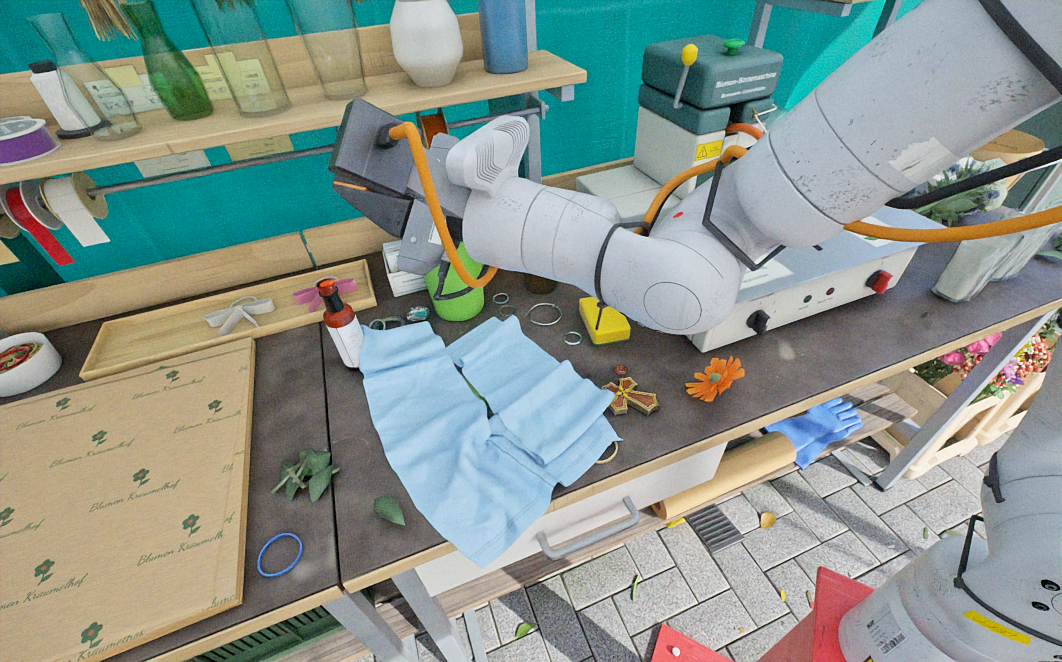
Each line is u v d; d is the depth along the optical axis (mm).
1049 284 853
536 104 920
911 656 423
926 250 951
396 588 1093
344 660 994
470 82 751
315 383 773
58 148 624
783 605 1286
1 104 677
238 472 635
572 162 1380
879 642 454
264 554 568
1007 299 829
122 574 542
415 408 713
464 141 326
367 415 718
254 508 614
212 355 812
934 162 207
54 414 730
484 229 355
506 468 628
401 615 1051
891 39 198
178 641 504
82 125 655
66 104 636
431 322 871
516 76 762
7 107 681
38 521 598
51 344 832
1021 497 323
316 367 801
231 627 513
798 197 236
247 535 587
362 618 719
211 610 513
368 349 772
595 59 1207
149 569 545
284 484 638
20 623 509
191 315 920
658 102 887
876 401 1407
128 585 533
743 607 1290
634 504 727
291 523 596
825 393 702
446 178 326
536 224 338
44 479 644
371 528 585
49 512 606
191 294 971
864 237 777
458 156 316
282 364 811
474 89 722
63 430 706
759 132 779
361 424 706
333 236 1003
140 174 1011
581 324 844
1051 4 158
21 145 589
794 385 714
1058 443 310
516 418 681
